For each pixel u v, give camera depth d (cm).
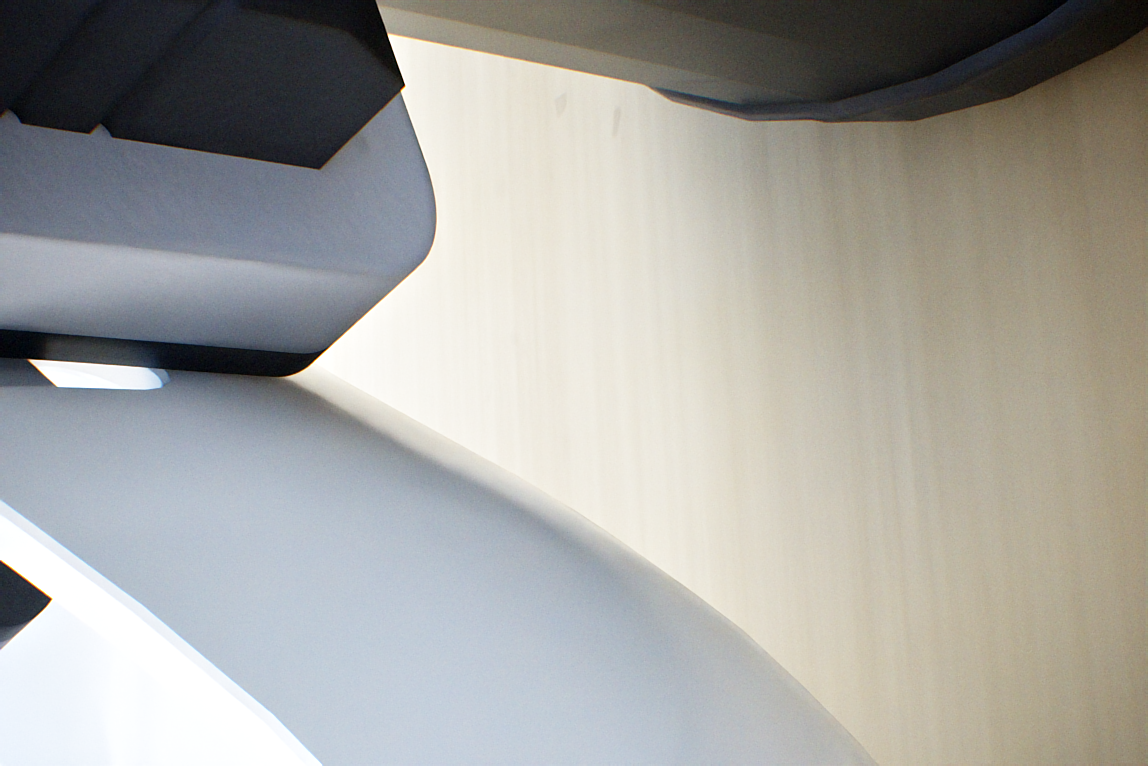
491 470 11.0
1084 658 19.1
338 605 8.4
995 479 20.1
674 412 23.3
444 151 26.9
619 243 24.3
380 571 8.8
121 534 8.2
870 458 21.2
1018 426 20.0
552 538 10.2
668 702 9.3
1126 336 19.3
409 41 27.7
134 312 9.1
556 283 25.0
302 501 9.0
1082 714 19.0
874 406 21.3
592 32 18.0
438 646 8.6
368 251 9.6
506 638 8.9
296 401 10.0
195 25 8.5
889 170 21.6
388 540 9.1
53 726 19.7
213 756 17.9
